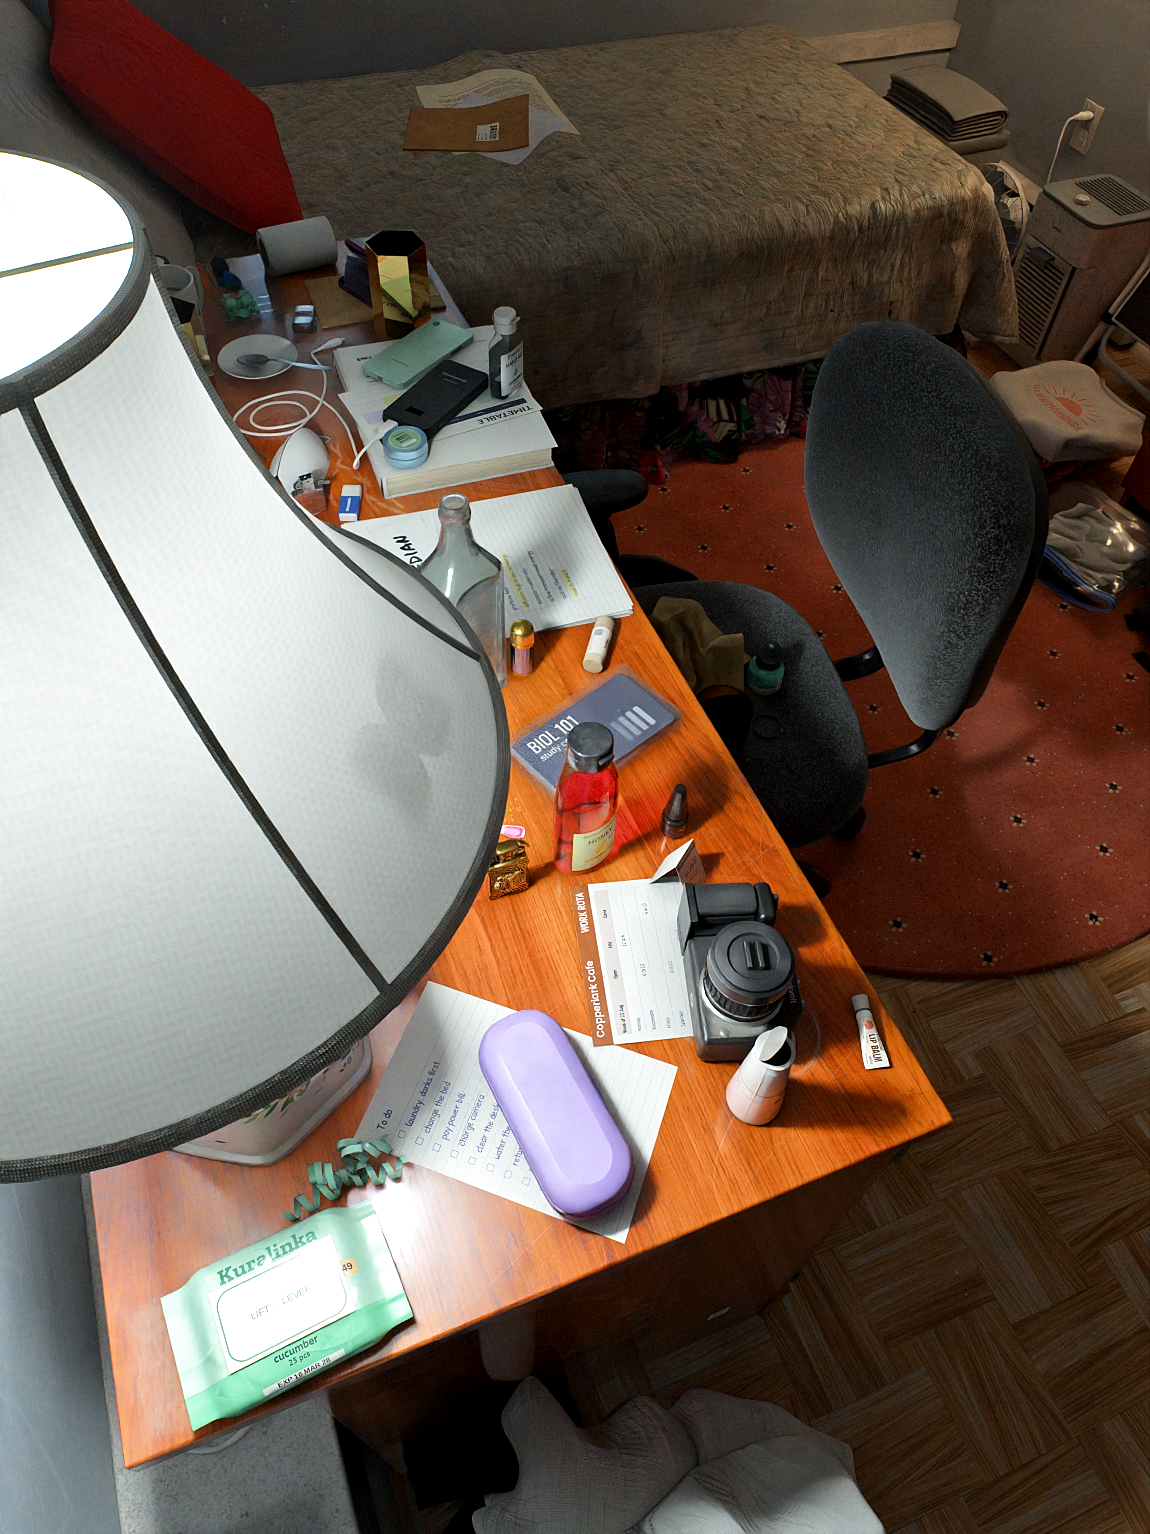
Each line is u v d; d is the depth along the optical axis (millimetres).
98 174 1826
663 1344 1291
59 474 341
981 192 2353
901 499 1263
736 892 875
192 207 2181
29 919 407
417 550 1203
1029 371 2482
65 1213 1019
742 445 2558
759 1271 1125
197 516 400
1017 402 2416
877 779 1960
